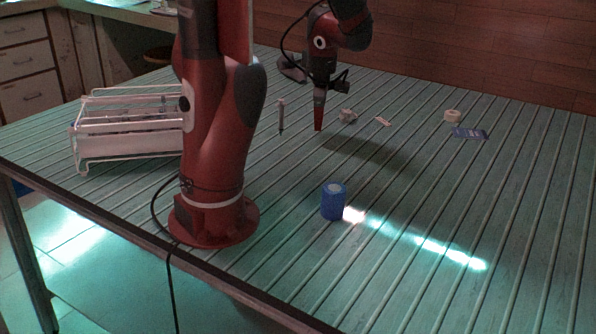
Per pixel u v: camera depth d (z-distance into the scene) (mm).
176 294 1709
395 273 942
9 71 3059
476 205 1151
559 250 1013
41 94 3255
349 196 1174
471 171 1290
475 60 1760
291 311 872
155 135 1237
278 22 2170
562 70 1616
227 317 1623
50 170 1250
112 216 1099
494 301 883
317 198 1163
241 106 904
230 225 1017
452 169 1298
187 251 985
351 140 1434
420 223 1085
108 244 1938
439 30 1787
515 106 1688
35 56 3172
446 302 878
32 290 1675
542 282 929
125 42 3227
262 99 930
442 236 1046
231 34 809
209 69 861
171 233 1026
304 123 1531
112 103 1340
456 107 1669
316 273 937
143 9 2788
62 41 3300
